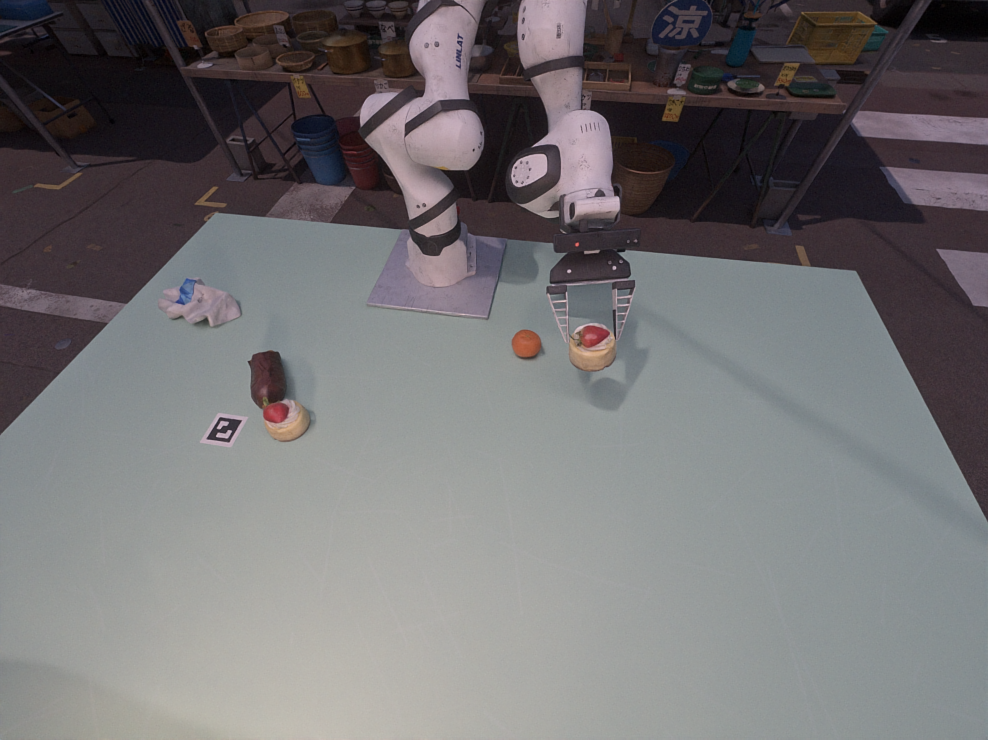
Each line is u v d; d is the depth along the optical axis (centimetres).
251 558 65.9
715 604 60.4
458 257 97.2
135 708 55.1
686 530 66.7
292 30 264.3
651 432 77.2
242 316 98.1
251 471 74.7
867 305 94.9
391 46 204.9
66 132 327.0
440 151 72.7
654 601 60.9
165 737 53.2
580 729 52.6
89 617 61.5
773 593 61.1
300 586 63.3
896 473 71.3
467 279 102.0
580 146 61.7
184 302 96.6
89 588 63.9
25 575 65.2
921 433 75.7
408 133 73.0
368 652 58.1
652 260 106.2
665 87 196.4
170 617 61.3
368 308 98.6
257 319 97.3
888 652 56.5
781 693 54.2
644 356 87.8
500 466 74.0
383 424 79.7
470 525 68.0
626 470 72.9
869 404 79.5
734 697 54.1
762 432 76.6
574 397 82.2
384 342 92.1
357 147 249.7
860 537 65.4
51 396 85.7
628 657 56.9
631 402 81.2
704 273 102.8
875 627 58.3
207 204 269.2
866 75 368.0
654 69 209.2
